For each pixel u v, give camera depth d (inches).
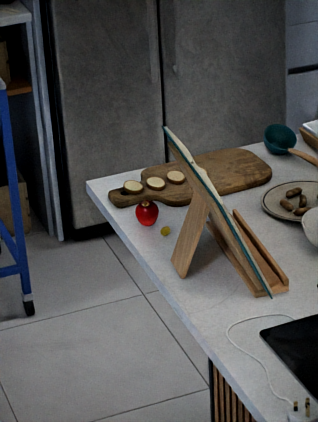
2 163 186.15
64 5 154.12
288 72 180.08
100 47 158.71
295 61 177.50
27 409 137.12
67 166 165.21
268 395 78.41
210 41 164.61
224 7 163.10
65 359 145.93
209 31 163.87
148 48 161.48
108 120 164.01
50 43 159.13
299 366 80.62
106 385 140.55
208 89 167.86
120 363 144.50
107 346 147.99
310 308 87.67
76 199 167.57
